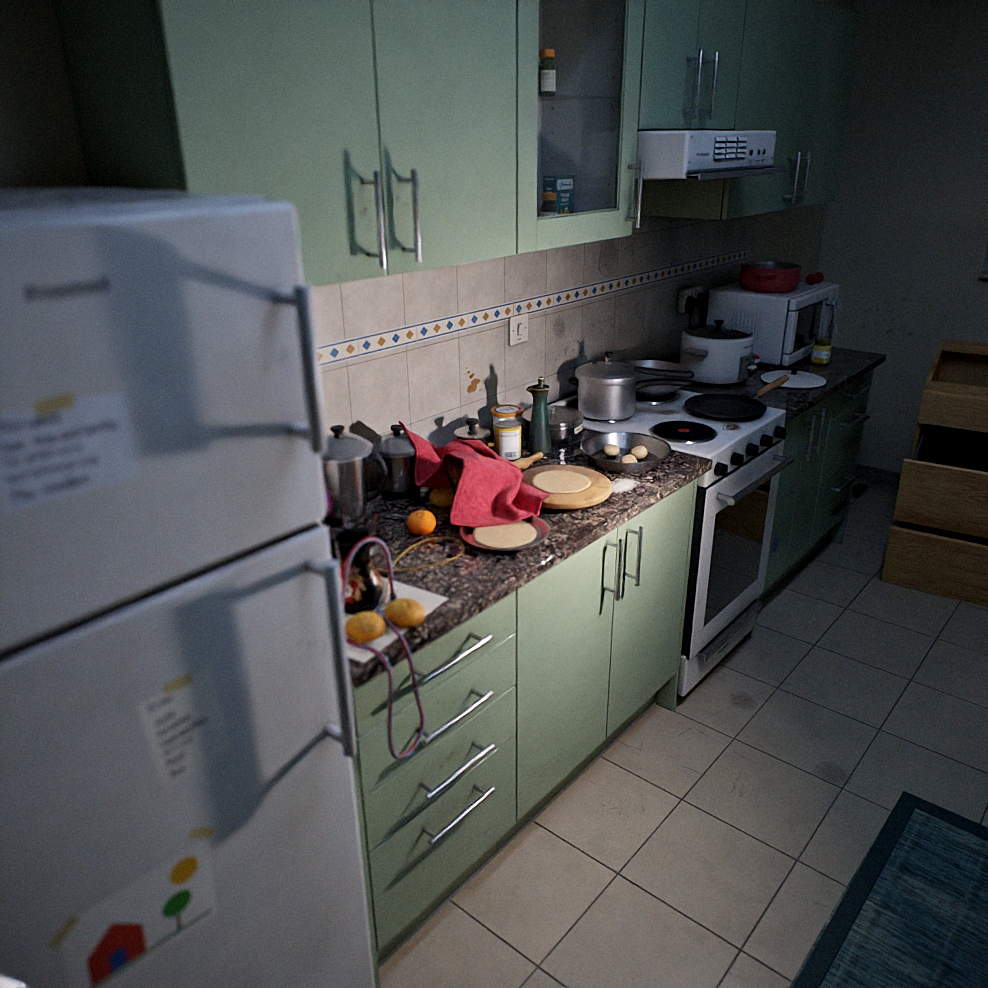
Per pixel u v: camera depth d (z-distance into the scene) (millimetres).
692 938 1893
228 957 1271
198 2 1190
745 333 2903
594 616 2059
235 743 1172
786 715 2619
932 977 1797
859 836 2164
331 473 1833
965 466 3378
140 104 1258
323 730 1306
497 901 1990
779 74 2642
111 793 1036
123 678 1007
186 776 1119
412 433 2030
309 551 1187
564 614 1940
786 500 2969
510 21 1674
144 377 930
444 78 1579
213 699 1121
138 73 1235
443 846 1792
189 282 942
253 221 985
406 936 1889
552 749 2068
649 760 2436
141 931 1127
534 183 1859
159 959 1166
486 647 1723
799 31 2672
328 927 1444
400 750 1585
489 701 1785
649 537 2184
